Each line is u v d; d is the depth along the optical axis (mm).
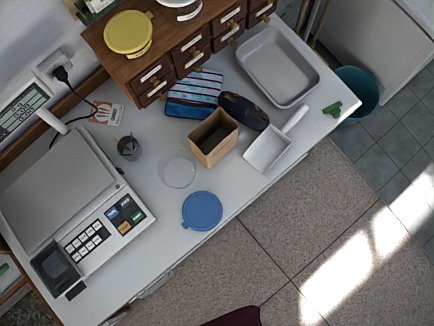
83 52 1204
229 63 1390
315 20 2184
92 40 1084
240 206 1306
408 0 1489
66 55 1153
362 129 2274
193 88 1352
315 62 1390
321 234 2179
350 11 1861
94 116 1359
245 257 2162
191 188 1316
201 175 1323
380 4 1638
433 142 2260
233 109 1264
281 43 1378
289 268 2150
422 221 2180
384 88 2090
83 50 1195
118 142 1275
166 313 2112
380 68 1994
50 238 1193
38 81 922
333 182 2227
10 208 1189
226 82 1378
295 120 1303
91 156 1215
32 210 1187
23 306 1487
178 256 1280
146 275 1270
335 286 2130
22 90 901
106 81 1383
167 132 1349
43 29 985
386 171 2232
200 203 1299
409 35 1623
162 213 1303
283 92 1368
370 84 2100
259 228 2188
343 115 1356
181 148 1339
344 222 2189
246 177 1321
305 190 2221
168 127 1352
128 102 1368
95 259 1210
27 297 1494
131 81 1077
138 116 1359
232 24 1165
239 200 1309
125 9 1101
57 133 1343
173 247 1285
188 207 1297
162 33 1085
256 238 2179
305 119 1354
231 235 2182
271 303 2118
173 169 1327
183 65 1212
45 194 1196
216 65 1389
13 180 1325
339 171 2237
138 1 1105
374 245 2165
